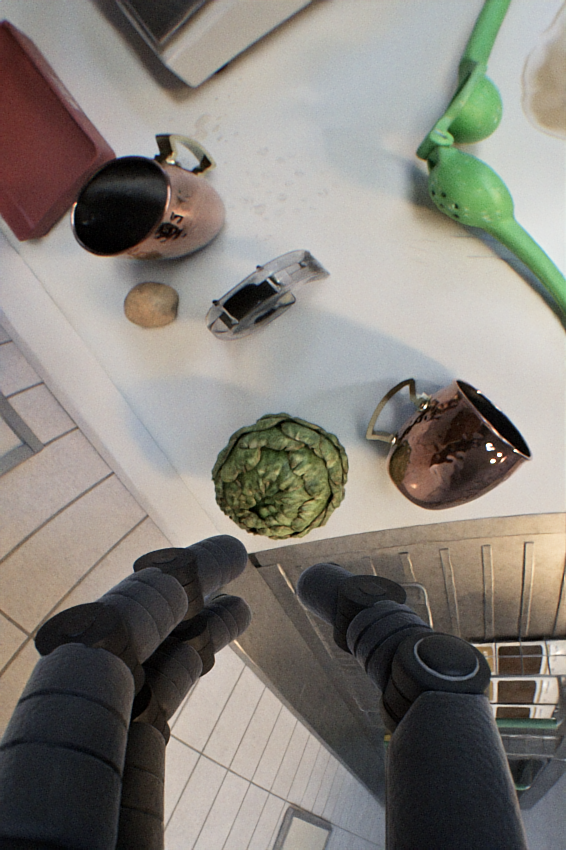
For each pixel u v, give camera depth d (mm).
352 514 357
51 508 264
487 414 212
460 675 78
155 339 228
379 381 226
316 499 268
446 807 54
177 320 209
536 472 241
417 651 85
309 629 606
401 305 163
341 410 260
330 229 117
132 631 82
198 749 435
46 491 257
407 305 162
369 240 120
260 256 147
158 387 276
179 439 330
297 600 515
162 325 202
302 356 224
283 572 506
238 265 156
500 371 182
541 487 250
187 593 106
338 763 840
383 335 190
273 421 238
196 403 287
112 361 253
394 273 141
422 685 79
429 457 203
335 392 246
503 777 58
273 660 550
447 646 83
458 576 409
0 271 117
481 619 456
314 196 91
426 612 446
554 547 318
